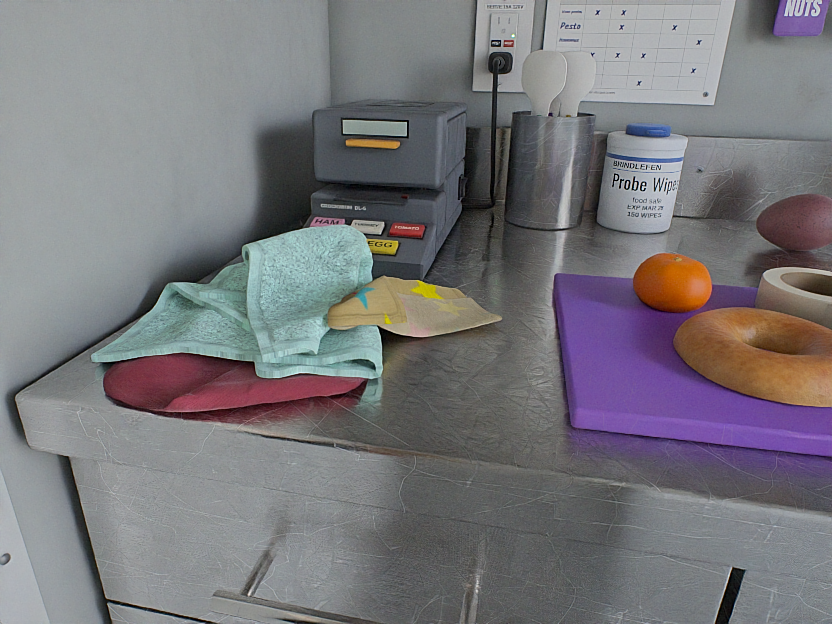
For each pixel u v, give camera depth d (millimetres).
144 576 401
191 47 479
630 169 646
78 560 409
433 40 747
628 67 710
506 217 704
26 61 329
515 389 343
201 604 400
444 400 331
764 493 263
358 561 353
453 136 588
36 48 334
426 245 512
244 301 417
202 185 514
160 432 315
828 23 654
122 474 367
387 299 394
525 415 318
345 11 756
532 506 282
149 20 426
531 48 727
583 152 648
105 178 398
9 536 348
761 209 724
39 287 353
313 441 296
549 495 277
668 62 699
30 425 334
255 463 309
